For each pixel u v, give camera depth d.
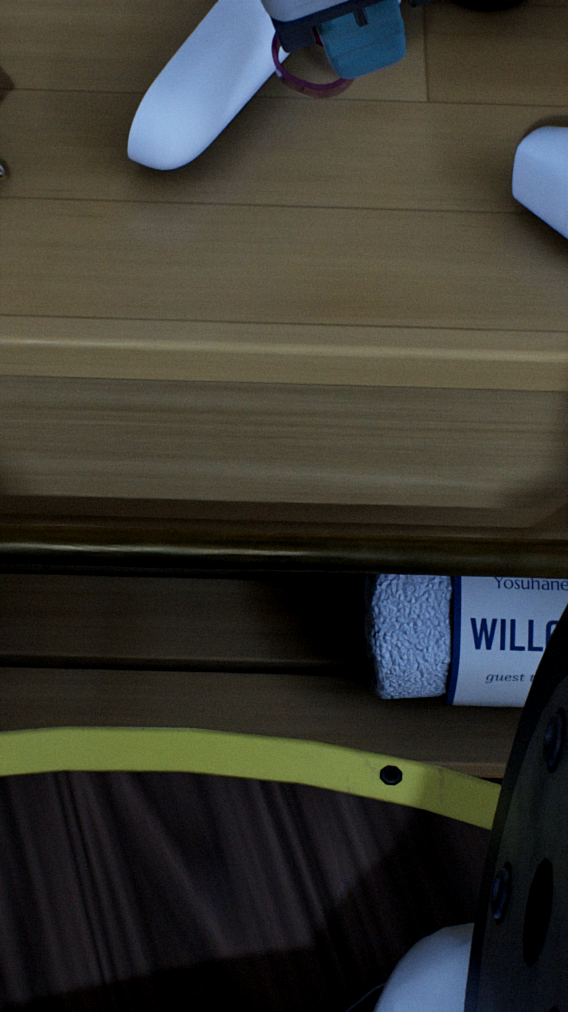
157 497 0.877
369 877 0.587
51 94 0.866
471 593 1.011
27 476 0.867
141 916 0.579
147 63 0.878
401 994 0.417
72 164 0.845
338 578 1.105
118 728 0.612
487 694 1.025
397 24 0.719
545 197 0.818
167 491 0.874
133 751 0.608
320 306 0.808
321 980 0.570
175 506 0.881
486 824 0.599
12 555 0.817
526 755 0.382
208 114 0.824
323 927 0.579
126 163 0.846
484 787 0.605
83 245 0.821
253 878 0.586
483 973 0.383
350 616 1.084
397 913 0.582
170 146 0.820
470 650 1.008
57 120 0.858
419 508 0.882
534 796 0.371
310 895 0.584
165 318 0.802
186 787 0.601
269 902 0.582
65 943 0.573
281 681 1.061
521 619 1.009
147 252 0.820
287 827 0.595
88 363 0.802
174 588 1.090
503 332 0.804
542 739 0.373
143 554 0.818
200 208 0.834
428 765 0.609
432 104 0.870
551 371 0.804
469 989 0.396
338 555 0.819
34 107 0.861
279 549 0.819
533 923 0.354
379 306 0.809
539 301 0.813
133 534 0.819
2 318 0.799
